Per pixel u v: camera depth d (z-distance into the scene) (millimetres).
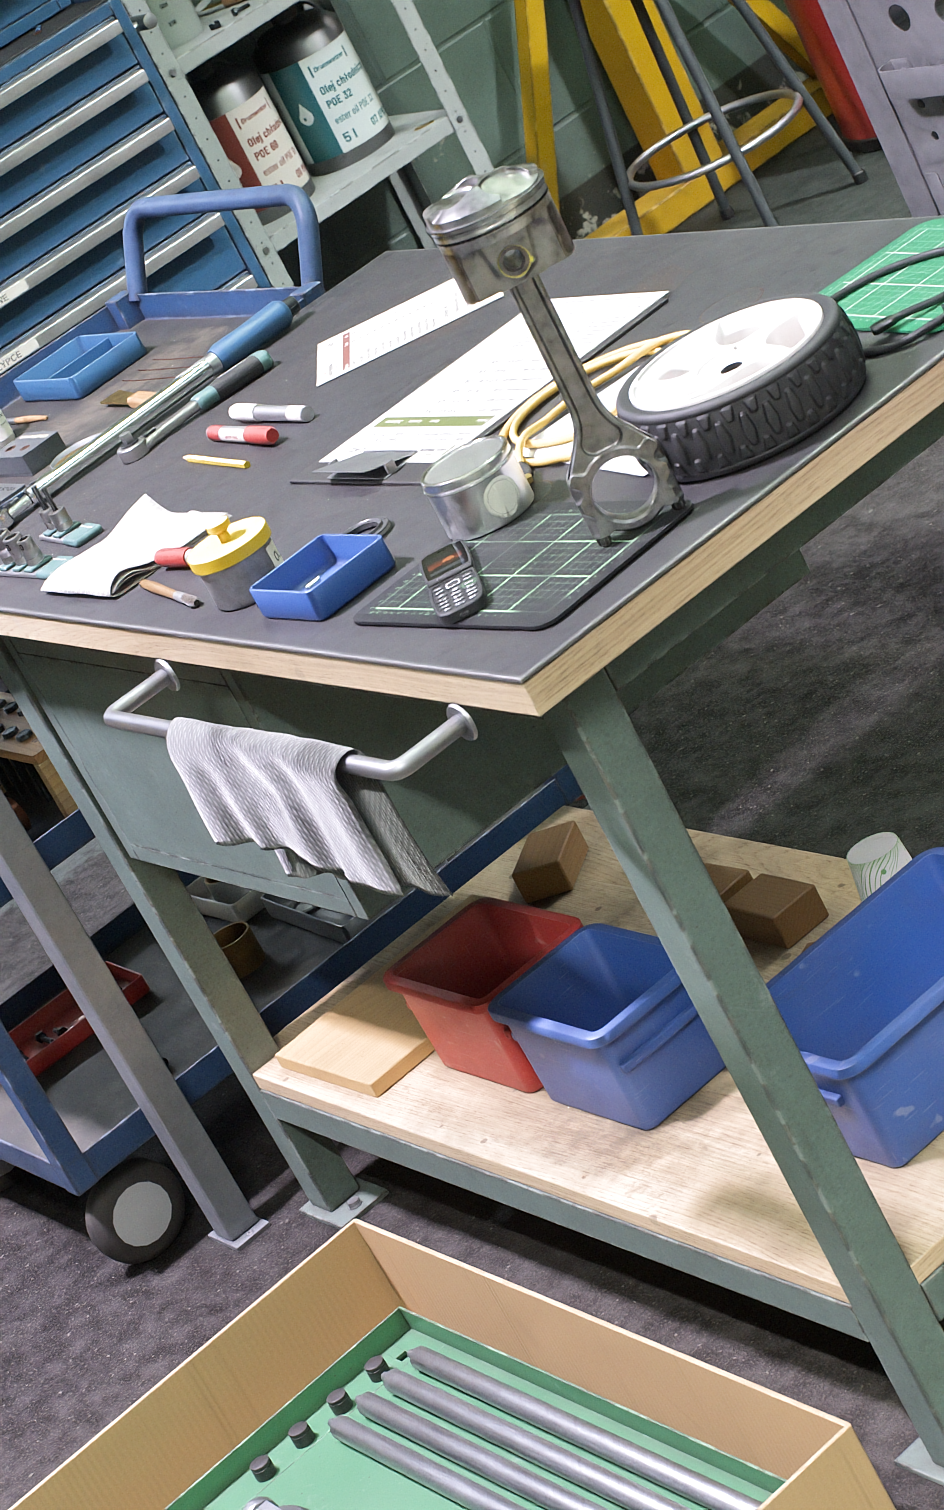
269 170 5989
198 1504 3329
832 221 6117
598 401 2630
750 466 2695
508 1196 3340
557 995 3366
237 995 3713
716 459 2689
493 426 3075
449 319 3452
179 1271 3864
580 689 2612
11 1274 4051
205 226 5638
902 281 2895
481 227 2534
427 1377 3344
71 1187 3809
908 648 4400
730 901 3468
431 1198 3740
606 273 3340
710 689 4580
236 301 4045
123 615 3113
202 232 5636
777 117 6648
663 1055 3223
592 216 6643
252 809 2873
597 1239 3507
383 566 2871
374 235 6392
